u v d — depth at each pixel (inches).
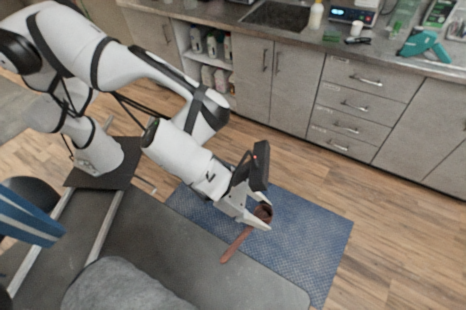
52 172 82.05
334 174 73.81
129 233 35.66
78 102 32.40
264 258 60.15
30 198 50.01
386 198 67.83
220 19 64.42
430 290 53.82
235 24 62.02
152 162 81.62
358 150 69.18
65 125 32.28
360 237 61.88
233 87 88.25
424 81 47.93
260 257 60.37
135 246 34.41
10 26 19.09
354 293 54.48
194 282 31.03
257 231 64.45
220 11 67.55
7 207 15.36
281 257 60.00
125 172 41.23
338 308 52.98
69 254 34.35
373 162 69.25
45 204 49.84
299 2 67.63
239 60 69.61
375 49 50.73
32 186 52.45
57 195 53.68
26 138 93.24
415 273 56.04
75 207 38.95
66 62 19.04
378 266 57.48
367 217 64.93
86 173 41.69
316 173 74.49
